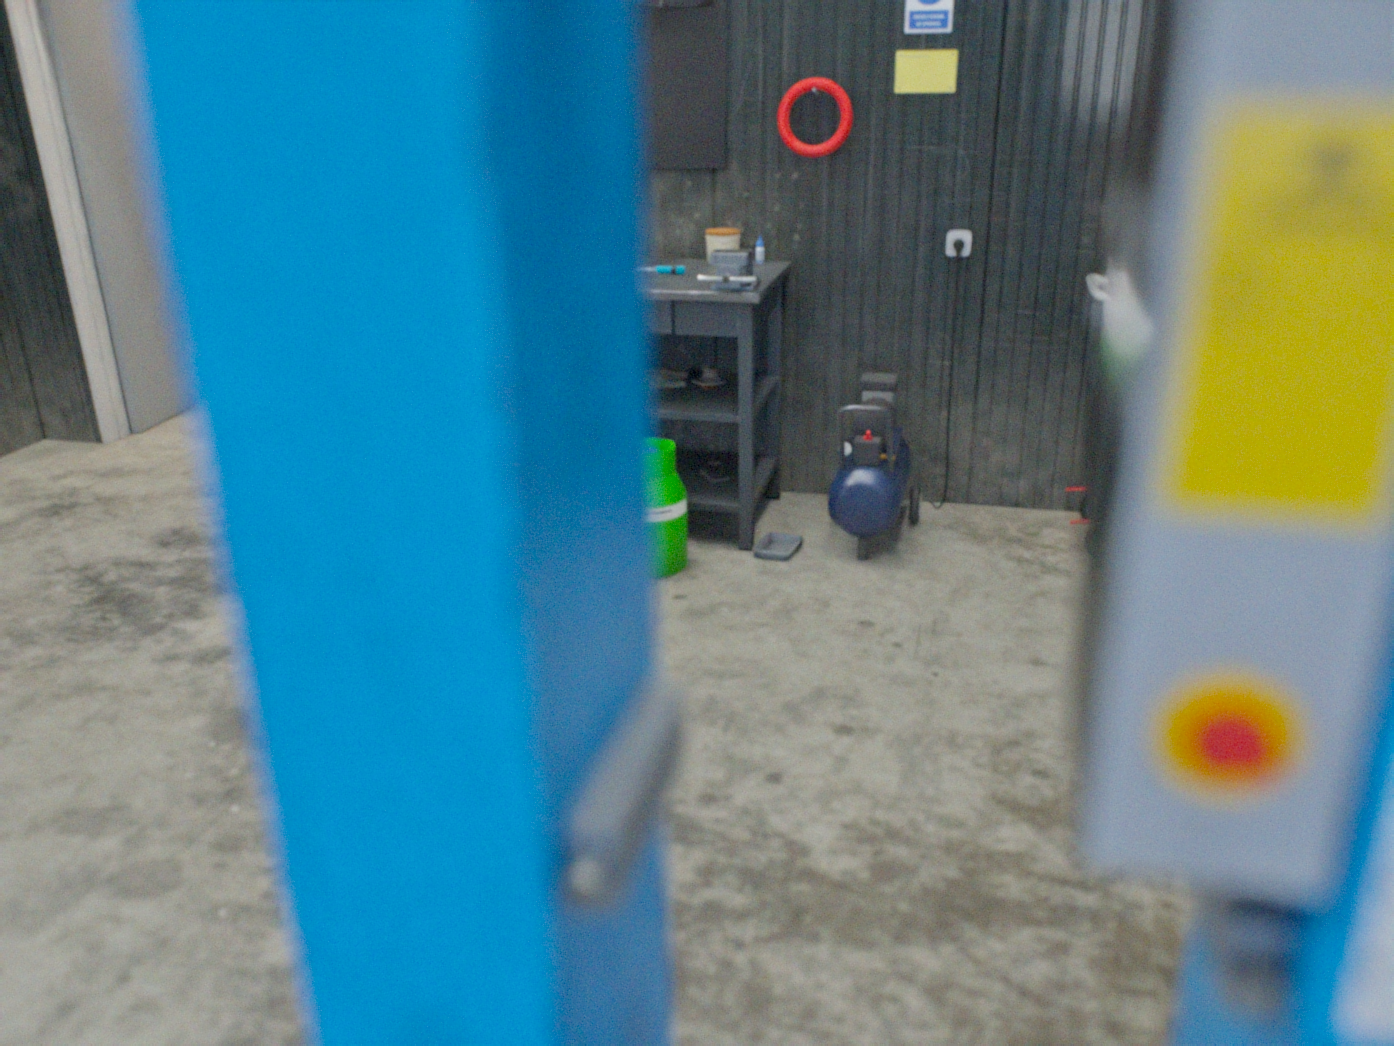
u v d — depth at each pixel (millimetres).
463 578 685
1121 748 631
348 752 757
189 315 663
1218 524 574
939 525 4306
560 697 762
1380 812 603
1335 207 510
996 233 4100
